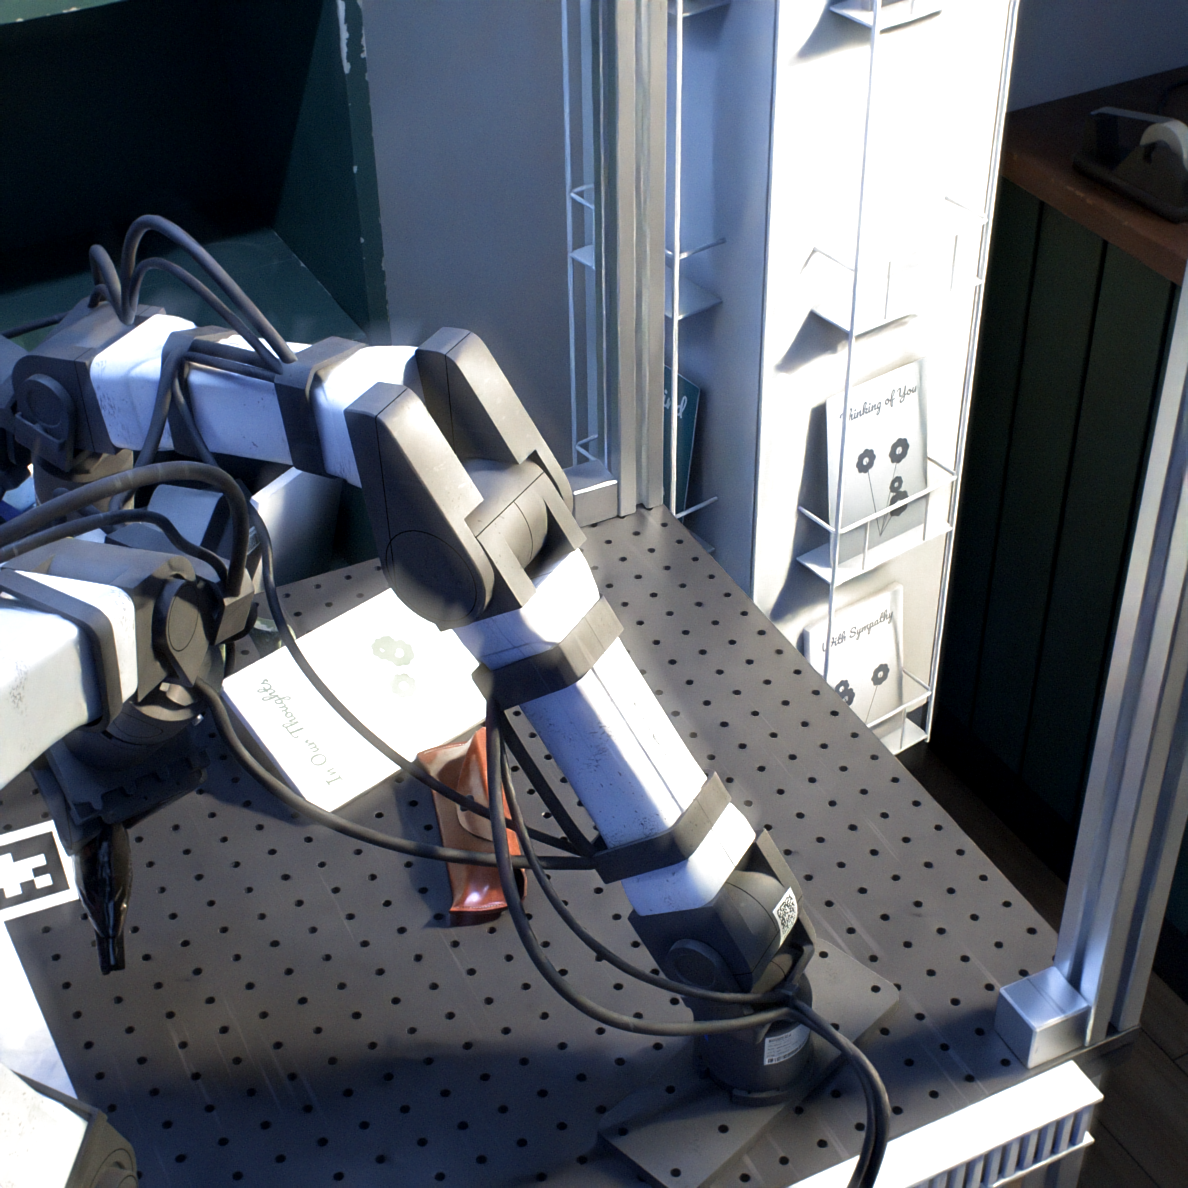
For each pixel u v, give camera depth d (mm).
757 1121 1114
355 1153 1113
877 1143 1054
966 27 1567
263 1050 1171
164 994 1206
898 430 1746
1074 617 2314
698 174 1596
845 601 1860
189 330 1040
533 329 2035
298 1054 1169
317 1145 1117
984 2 1566
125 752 1018
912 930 1240
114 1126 1129
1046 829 2516
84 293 1636
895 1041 1171
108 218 1729
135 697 902
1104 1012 1151
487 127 1878
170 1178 1101
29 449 1159
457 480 970
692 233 1634
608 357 1531
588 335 1832
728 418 1694
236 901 1267
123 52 1654
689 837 1040
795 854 1294
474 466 1010
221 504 998
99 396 1056
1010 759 2534
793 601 1810
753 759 1367
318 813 993
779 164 1517
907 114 1576
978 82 1609
